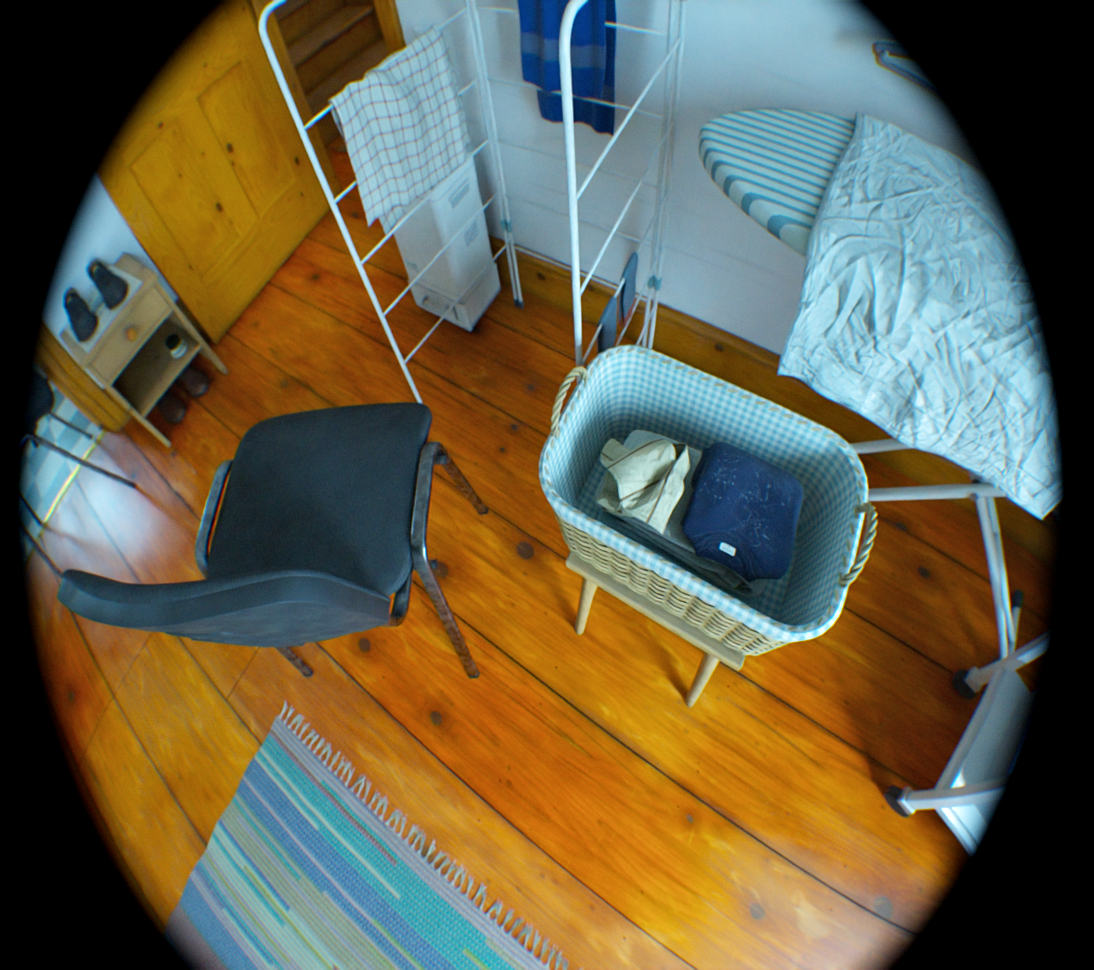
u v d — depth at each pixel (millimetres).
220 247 1776
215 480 972
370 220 1073
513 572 1343
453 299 1626
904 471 1308
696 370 756
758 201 598
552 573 1328
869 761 1038
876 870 939
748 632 646
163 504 1598
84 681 1346
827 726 1085
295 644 774
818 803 1020
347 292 1926
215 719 1259
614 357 795
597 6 860
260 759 1201
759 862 989
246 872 1081
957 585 1169
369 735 1204
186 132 1471
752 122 673
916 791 900
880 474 1330
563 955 962
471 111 1352
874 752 1044
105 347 1367
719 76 918
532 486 1449
